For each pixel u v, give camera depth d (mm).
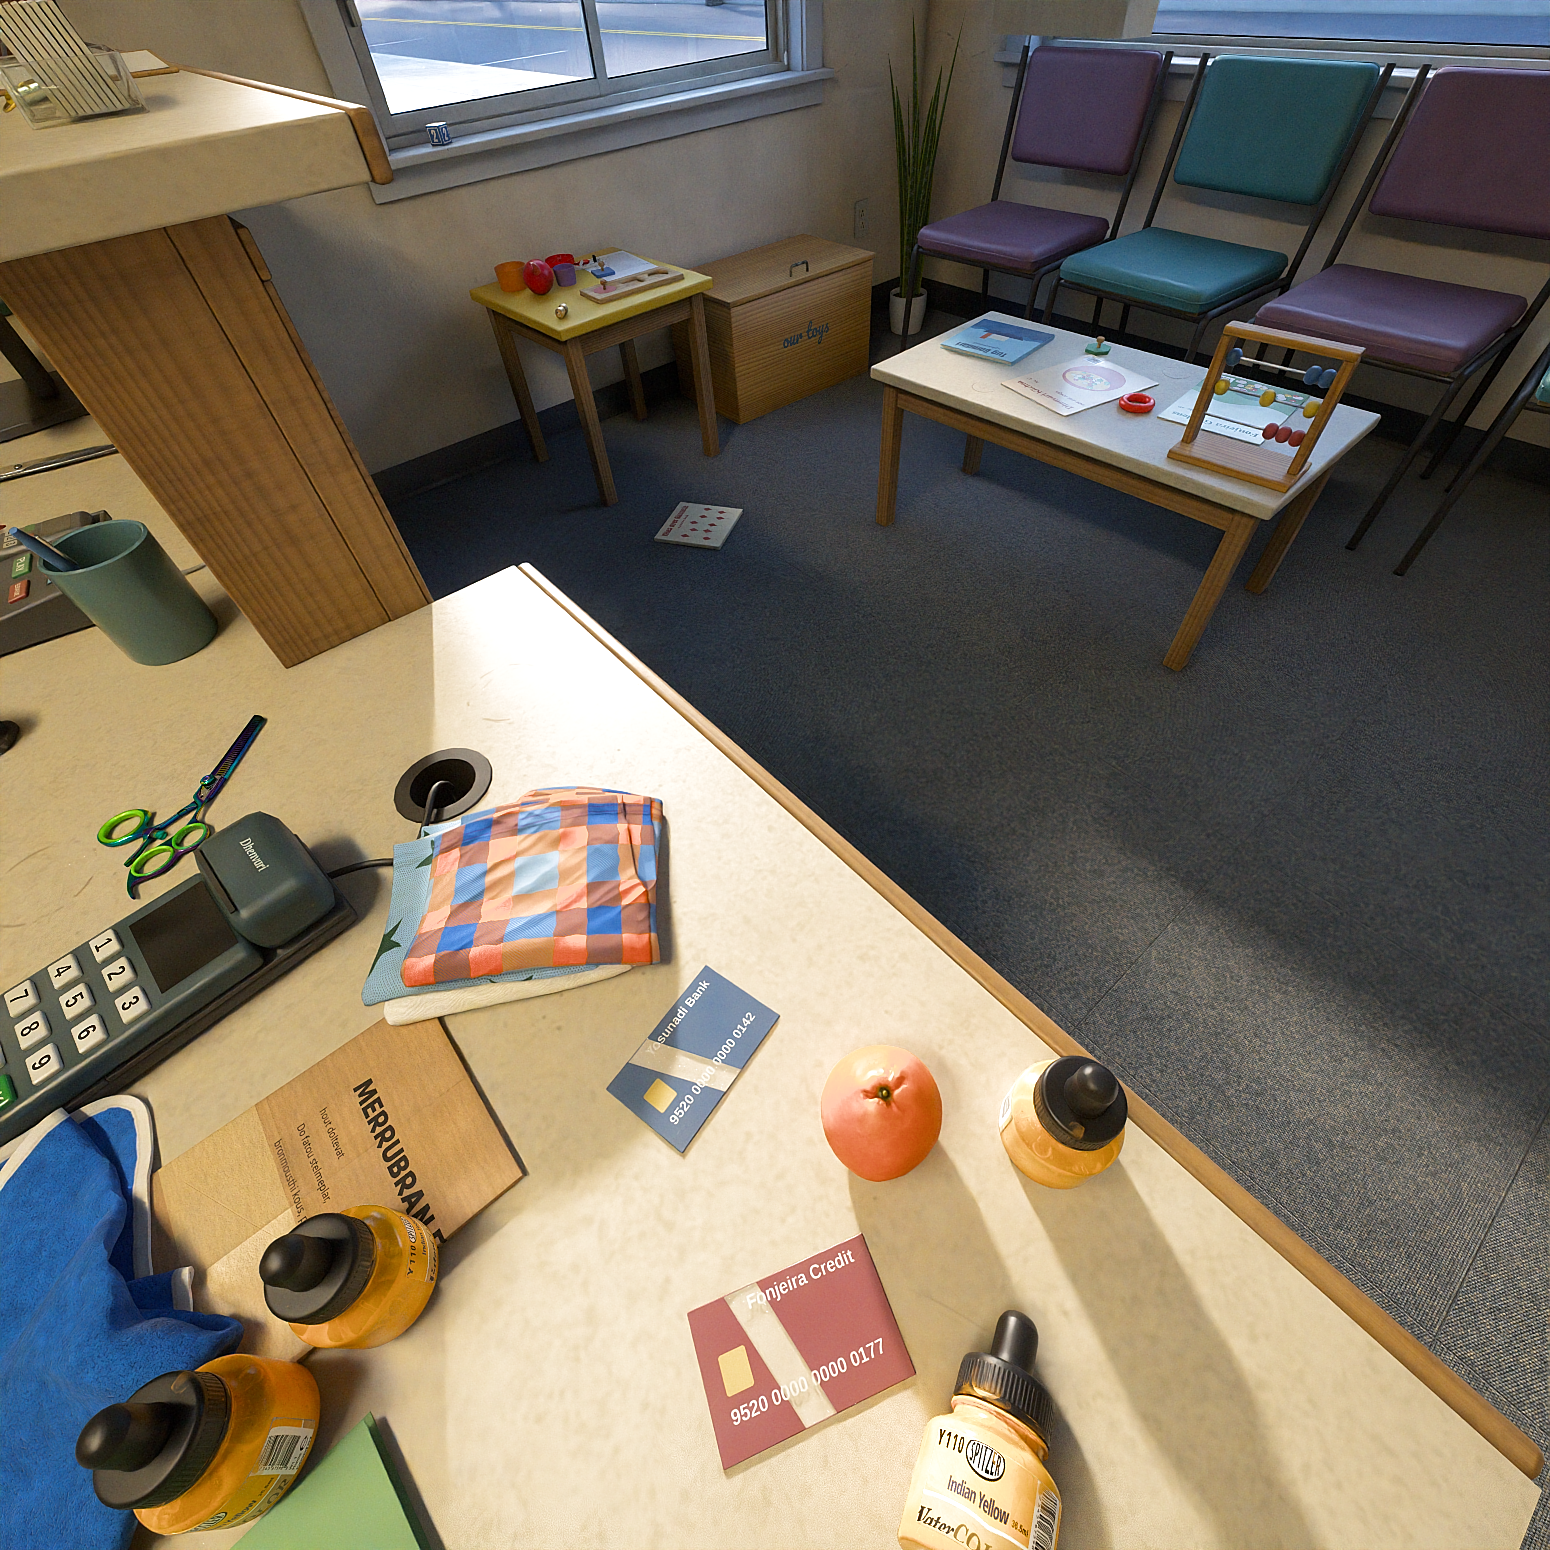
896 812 1399
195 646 642
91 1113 382
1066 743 1487
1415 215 1768
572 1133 370
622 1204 348
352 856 491
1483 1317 868
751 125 2347
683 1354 310
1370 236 1968
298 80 1645
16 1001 395
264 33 1574
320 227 1811
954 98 2598
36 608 647
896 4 2430
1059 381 1618
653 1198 349
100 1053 377
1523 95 1568
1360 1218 938
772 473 2272
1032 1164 330
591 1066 391
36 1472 285
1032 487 2132
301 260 1823
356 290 1928
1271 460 1328
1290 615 1703
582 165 2103
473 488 2320
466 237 2020
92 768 559
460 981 401
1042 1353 304
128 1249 342
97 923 468
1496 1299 878
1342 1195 956
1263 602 1738
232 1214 351
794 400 2588
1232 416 1468
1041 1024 392
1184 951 1185
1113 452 1415
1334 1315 306
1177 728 1496
